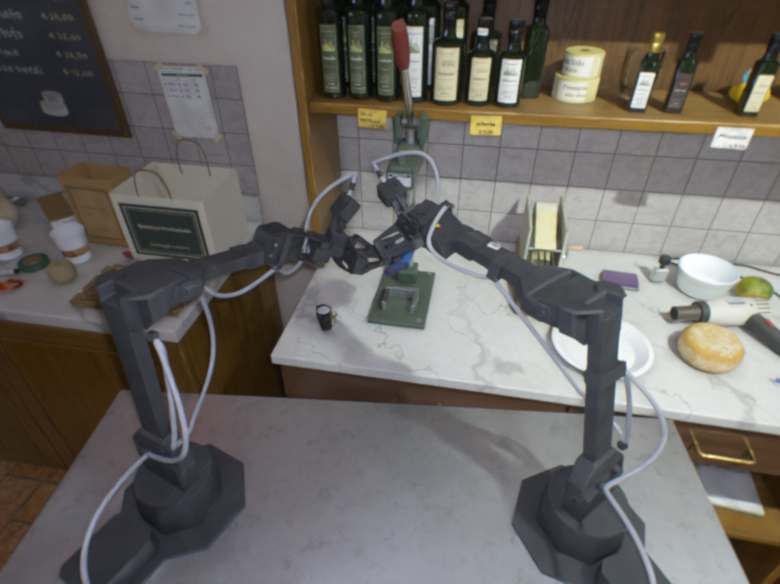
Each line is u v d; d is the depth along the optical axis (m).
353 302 1.378
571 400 1.120
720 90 1.255
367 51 1.173
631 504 0.887
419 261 1.535
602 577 0.749
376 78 1.201
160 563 0.807
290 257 0.938
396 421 1.029
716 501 1.413
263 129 1.555
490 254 0.761
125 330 0.662
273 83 1.463
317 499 0.896
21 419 1.705
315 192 1.356
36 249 1.599
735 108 1.132
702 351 1.142
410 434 1.004
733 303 1.253
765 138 1.301
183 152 1.648
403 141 1.199
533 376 1.159
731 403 1.096
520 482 0.920
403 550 0.825
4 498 1.910
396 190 0.955
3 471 2.000
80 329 1.353
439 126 1.435
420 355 1.215
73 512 0.883
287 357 1.215
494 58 1.139
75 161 1.751
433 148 1.477
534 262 1.324
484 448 0.977
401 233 0.975
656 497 0.897
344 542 0.836
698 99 1.212
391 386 1.226
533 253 1.376
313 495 0.902
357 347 1.238
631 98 1.132
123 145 1.675
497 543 0.834
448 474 0.933
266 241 0.856
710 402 1.098
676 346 1.236
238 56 1.436
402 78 1.015
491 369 1.177
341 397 1.287
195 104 1.536
